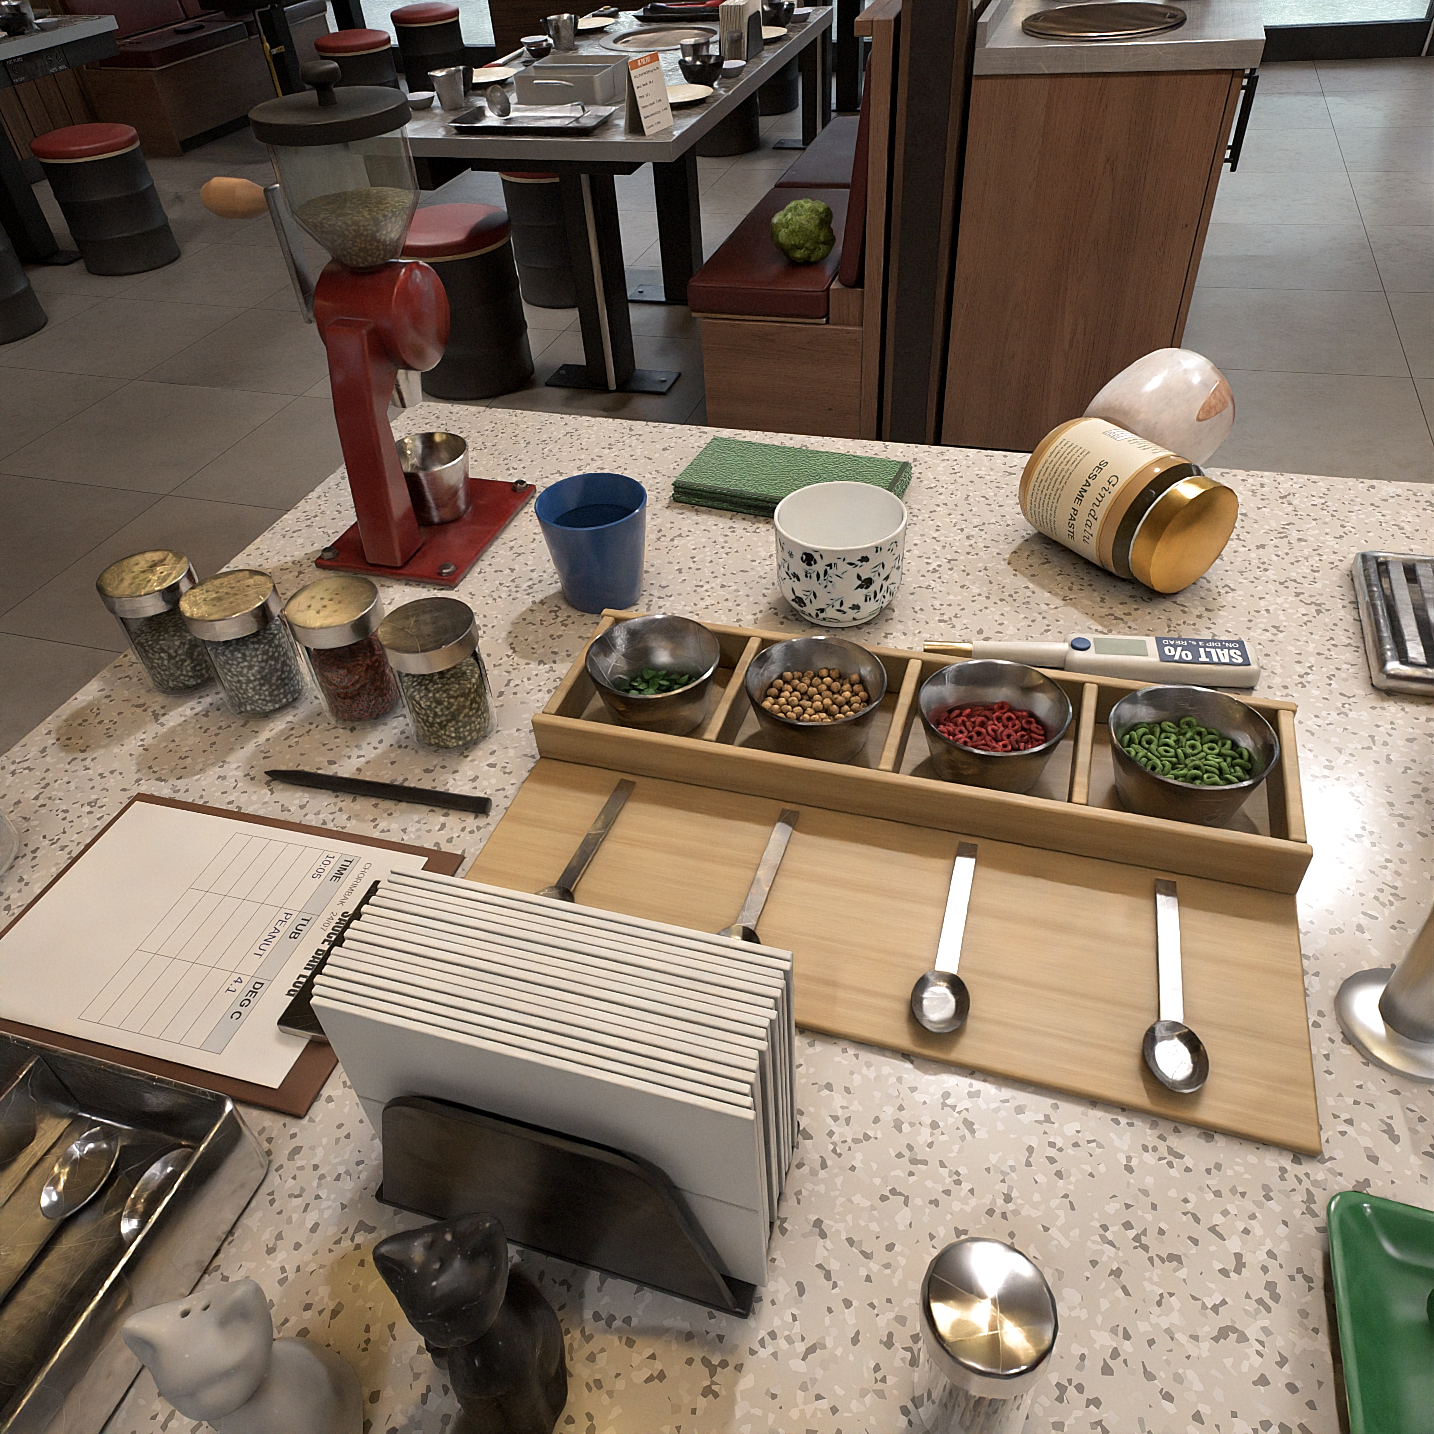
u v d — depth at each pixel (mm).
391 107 672
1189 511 682
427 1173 417
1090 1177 444
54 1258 445
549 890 563
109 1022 528
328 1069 501
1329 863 556
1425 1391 379
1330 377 2919
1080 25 2089
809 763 584
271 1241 447
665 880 569
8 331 3743
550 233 3544
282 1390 350
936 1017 492
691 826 596
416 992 381
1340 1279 394
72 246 4547
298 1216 454
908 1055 490
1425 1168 440
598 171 2644
